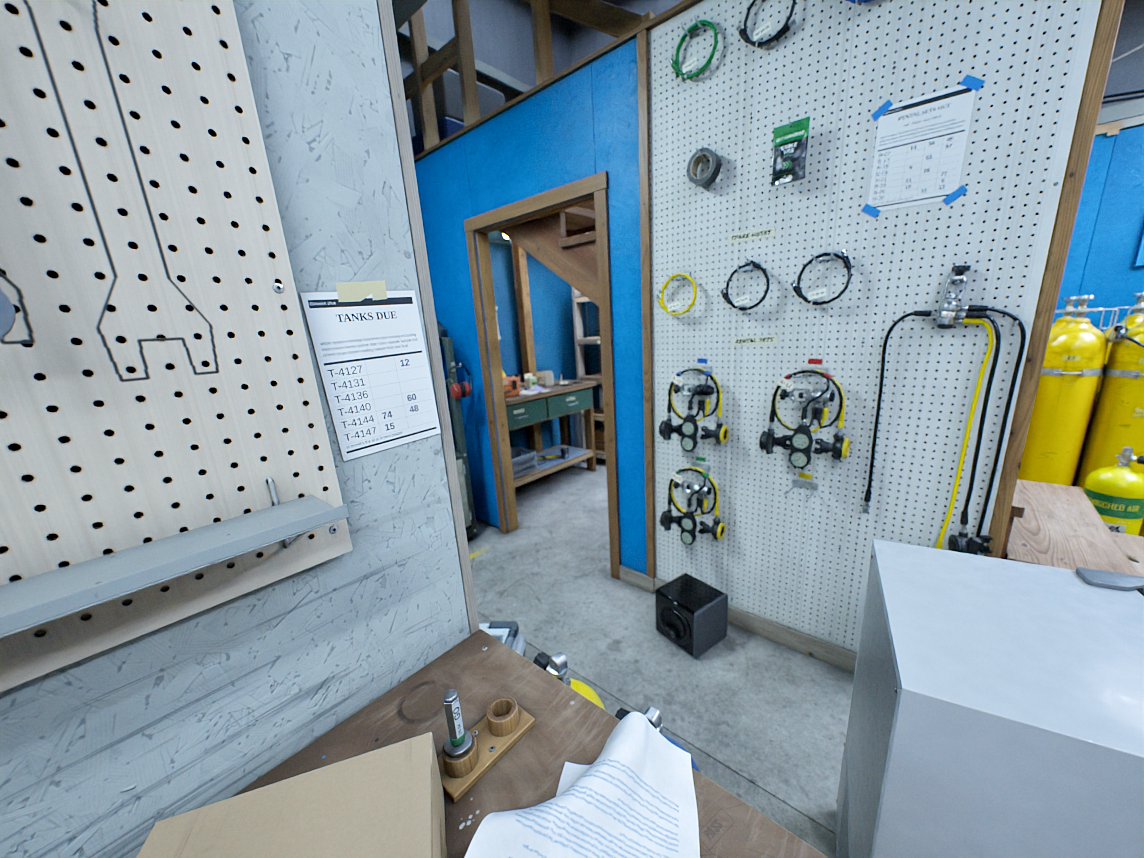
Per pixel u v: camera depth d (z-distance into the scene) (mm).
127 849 432
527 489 3867
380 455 577
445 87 2684
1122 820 525
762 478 1761
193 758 463
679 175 1689
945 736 598
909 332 1346
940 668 637
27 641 349
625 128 1782
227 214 409
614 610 2155
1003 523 1313
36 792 380
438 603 678
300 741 546
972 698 586
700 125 1597
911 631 714
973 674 624
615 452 2211
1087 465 2221
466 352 2857
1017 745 558
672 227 1758
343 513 425
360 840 355
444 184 2601
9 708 362
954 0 1125
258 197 428
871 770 776
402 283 570
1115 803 524
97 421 363
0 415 340
